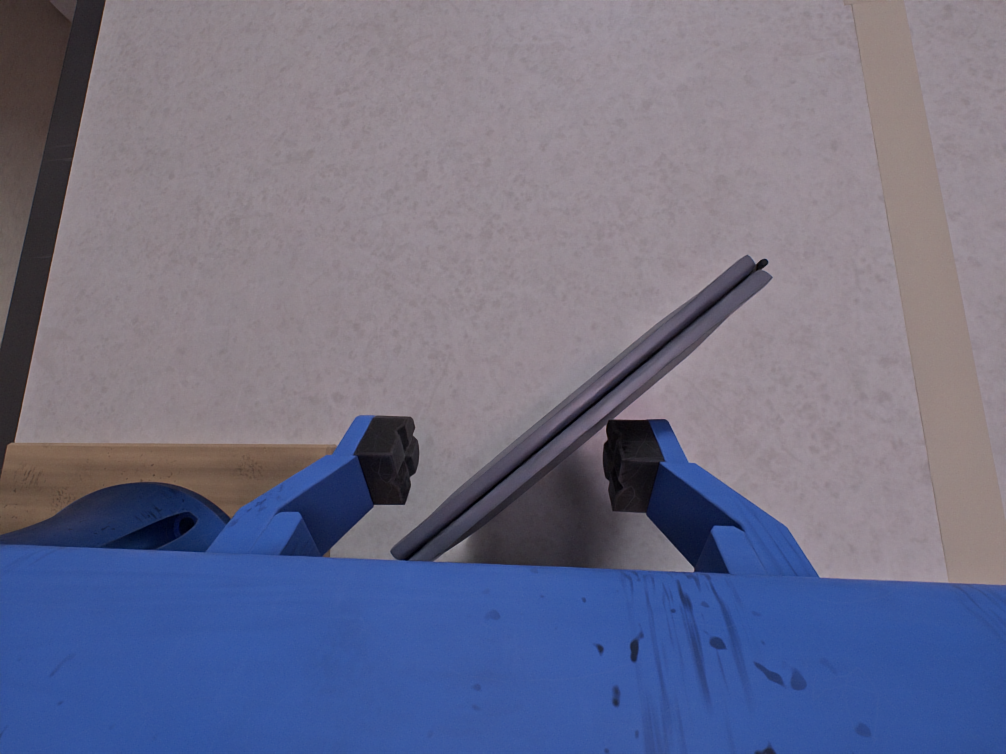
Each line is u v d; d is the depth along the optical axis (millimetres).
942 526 158
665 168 200
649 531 173
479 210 211
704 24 210
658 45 212
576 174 206
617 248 196
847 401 170
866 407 169
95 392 226
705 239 191
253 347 216
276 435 206
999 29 188
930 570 156
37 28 915
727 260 188
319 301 215
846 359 173
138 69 264
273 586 54
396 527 189
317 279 218
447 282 206
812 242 183
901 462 164
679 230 193
